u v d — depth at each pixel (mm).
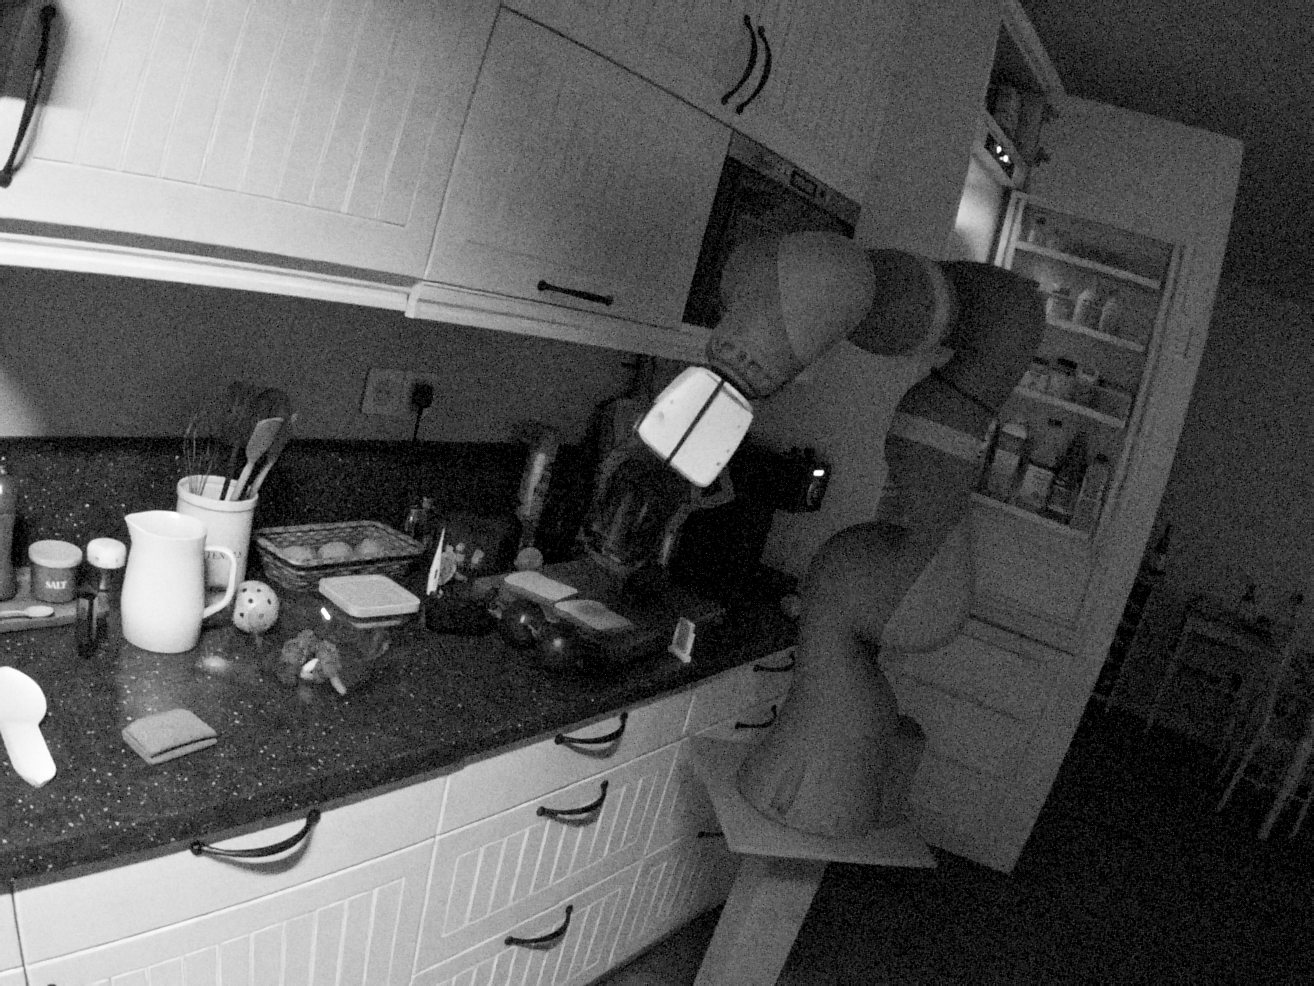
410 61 1020
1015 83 2363
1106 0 1927
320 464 1567
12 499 1022
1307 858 3317
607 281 1459
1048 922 2594
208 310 1305
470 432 1867
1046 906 2692
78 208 762
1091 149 2304
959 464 1270
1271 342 4423
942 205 1976
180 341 1283
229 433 1232
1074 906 2713
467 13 1057
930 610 1253
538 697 1306
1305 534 4343
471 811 1232
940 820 2602
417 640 1378
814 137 1818
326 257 1033
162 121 801
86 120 733
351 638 1315
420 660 1314
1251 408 4515
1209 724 4665
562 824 1443
